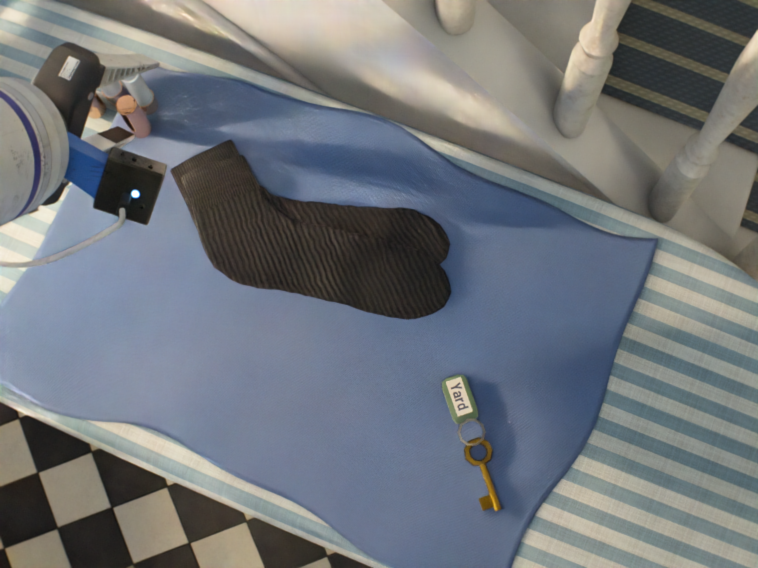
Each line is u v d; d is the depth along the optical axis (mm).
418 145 902
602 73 762
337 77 946
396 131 906
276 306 869
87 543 1678
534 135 864
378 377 852
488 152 970
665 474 826
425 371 852
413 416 843
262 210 880
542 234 879
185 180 885
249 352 859
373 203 890
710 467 826
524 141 913
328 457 836
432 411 843
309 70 956
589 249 874
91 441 849
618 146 928
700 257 872
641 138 1155
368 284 865
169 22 977
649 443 833
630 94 1162
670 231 880
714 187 1138
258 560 1666
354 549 818
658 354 851
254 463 835
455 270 873
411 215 878
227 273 870
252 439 841
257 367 856
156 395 850
